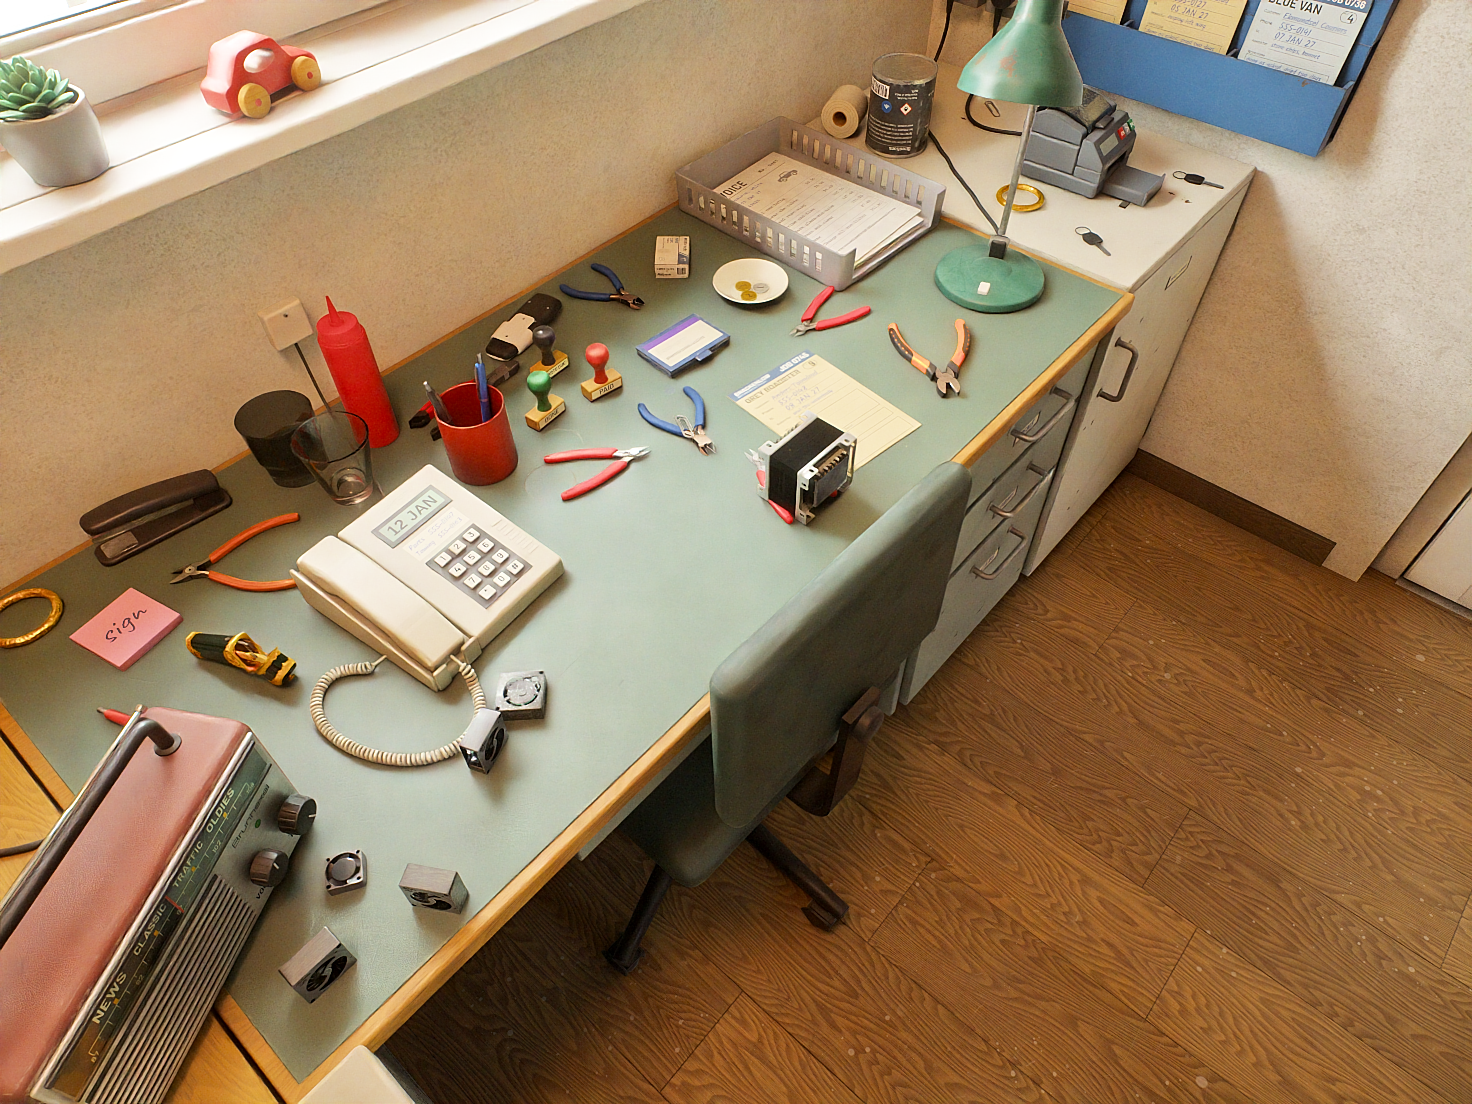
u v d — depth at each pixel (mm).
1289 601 2007
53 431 1058
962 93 1855
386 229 1241
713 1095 1428
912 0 1858
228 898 791
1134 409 1926
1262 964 1546
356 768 947
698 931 1579
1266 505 2071
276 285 1166
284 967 784
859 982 1528
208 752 774
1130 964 1545
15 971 668
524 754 956
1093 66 1706
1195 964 1545
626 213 1555
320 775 942
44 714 988
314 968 786
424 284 1327
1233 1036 1479
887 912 1598
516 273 1442
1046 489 1715
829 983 1527
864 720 1083
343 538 1060
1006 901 1609
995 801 1723
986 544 1589
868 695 1091
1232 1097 1427
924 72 1622
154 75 1057
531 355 1355
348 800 925
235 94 1013
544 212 1425
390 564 1048
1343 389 1824
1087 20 1670
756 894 1617
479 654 1025
